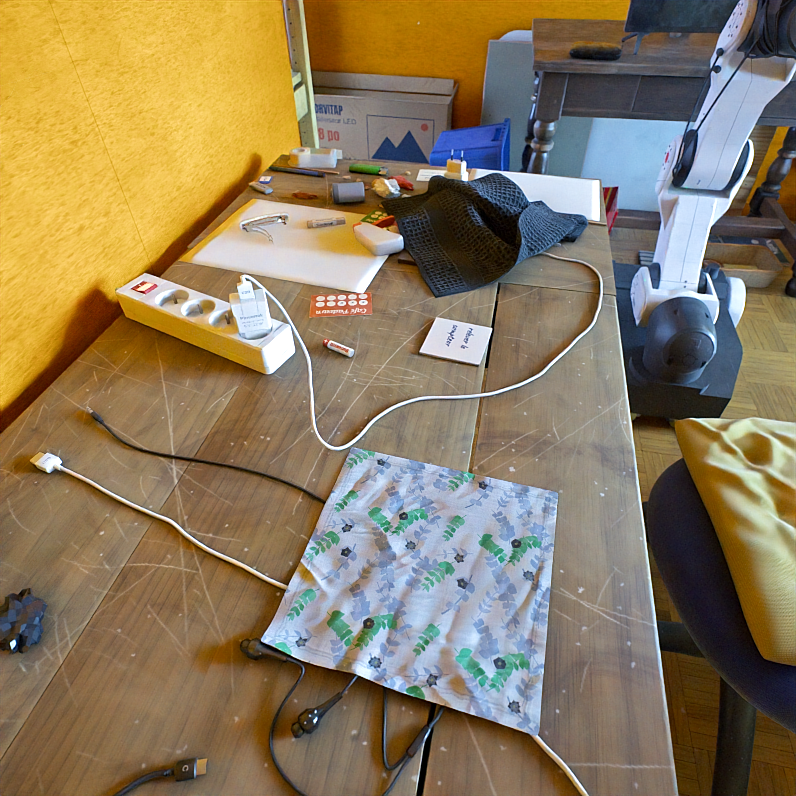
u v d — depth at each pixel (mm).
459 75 2397
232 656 399
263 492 506
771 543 709
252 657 390
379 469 524
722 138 1306
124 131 737
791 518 745
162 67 797
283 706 375
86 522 484
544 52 1655
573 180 1023
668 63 1546
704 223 1450
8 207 578
